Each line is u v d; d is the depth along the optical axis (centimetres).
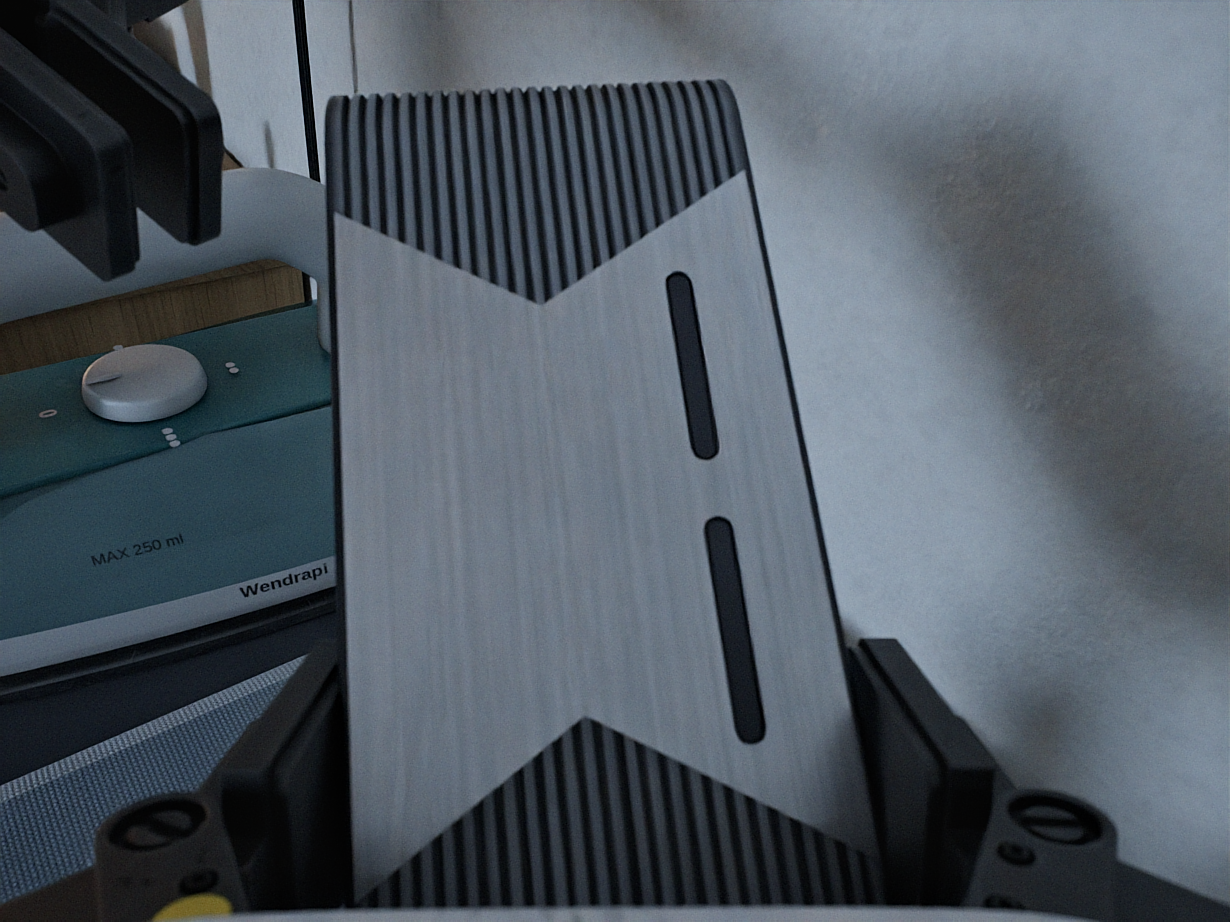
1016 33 23.8
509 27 41.6
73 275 26.3
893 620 33.9
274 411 31.1
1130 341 23.9
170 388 30.1
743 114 32.1
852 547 34.4
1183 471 23.8
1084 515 26.5
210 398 31.2
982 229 26.2
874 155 28.3
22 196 15.8
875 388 31.1
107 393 29.5
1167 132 21.7
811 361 33.1
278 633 33.3
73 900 9.4
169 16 82.7
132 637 30.6
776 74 30.4
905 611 33.2
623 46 35.9
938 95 26.0
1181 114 21.4
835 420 33.1
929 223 27.5
